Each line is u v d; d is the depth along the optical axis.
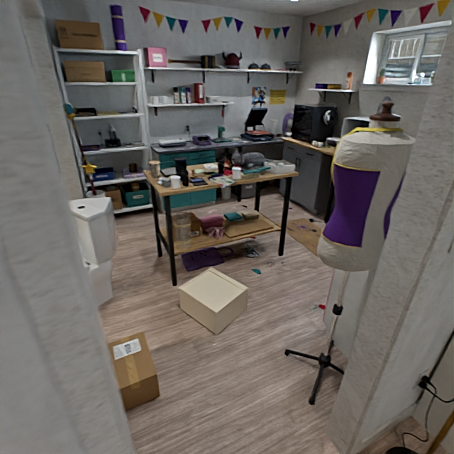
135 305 2.333
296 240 3.303
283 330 2.113
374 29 3.188
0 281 0.358
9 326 0.387
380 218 1.235
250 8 3.655
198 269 2.786
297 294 2.471
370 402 1.166
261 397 1.661
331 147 3.605
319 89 3.783
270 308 2.318
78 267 0.401
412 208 0.853
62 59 3.122
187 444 1.442
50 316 0.393
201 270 2.772
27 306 0.373
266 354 1.926
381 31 3.136
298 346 1.985
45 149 0.321
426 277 0.887
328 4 3.415
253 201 4.342
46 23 2.945
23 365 0.421
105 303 2.349
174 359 1.885
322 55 3.919
